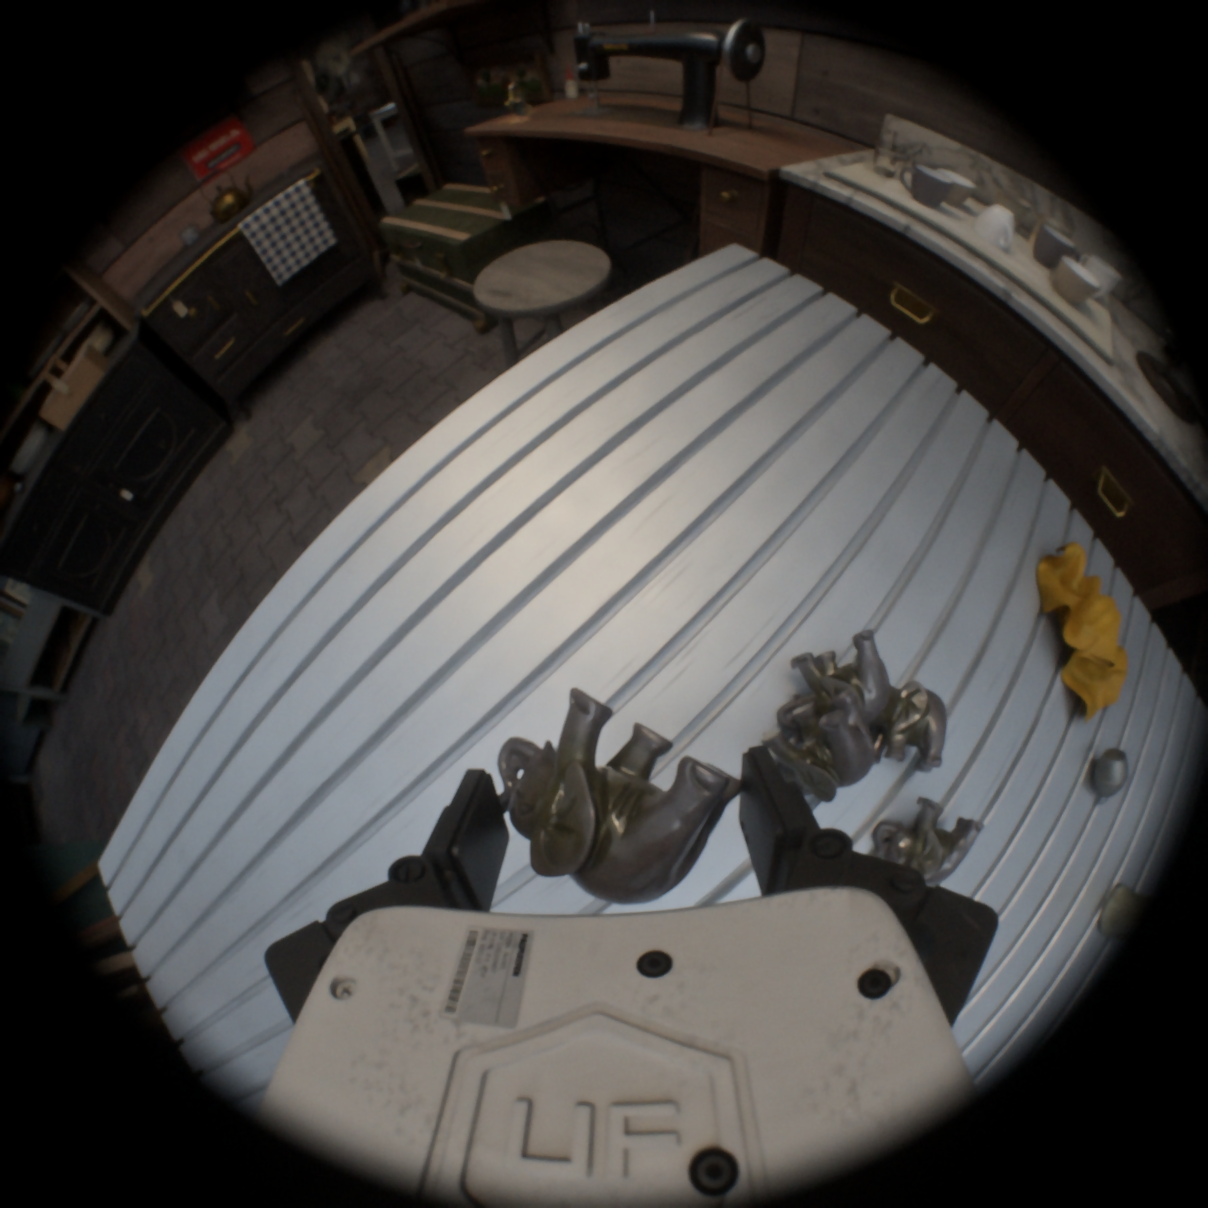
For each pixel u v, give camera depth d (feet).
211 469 4.810
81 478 2.979
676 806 0.345
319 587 1.160
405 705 1.013
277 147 2.972
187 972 0.736
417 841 0.896
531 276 2.708
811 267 1.797
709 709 0.969
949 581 0.943
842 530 1.019
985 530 1.008
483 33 2.050
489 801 0.405
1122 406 0.820
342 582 1.124
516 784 0.456
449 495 1.164
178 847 0.907
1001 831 0.713
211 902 0.842
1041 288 0.945
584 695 0.430
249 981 0.744
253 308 3.769
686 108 1.651
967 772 0.797
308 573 1.150
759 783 0.353
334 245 3.988
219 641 3.846
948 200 1.157
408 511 1.166
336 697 1.041
